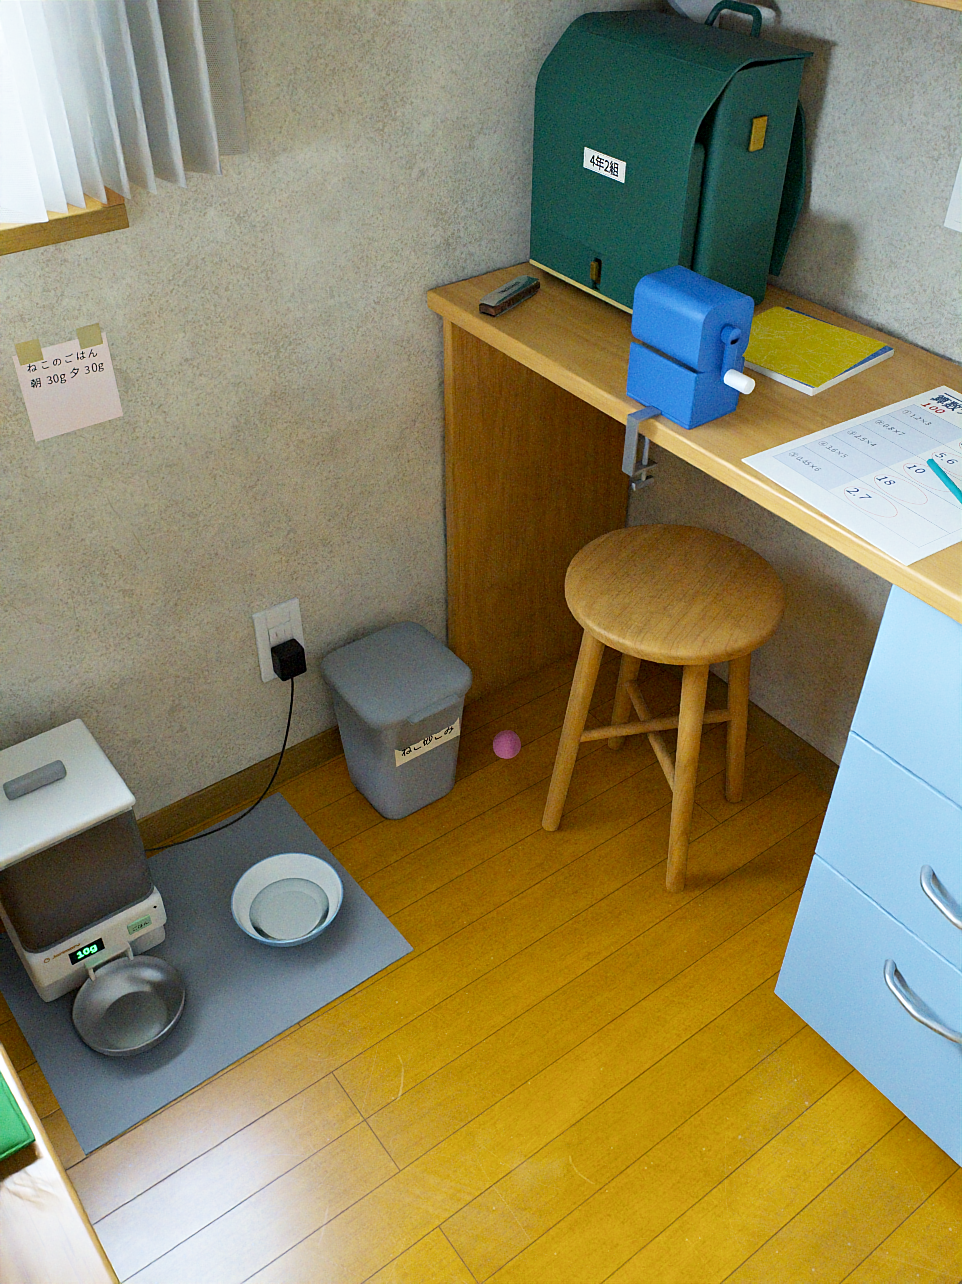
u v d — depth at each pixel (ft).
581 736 5.231
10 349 3.874
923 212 4.184
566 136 4.382
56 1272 2.721
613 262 4.437
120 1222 4.148
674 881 5.261
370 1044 4.701
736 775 5.602
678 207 4.058
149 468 4.435
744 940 5.110
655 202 4.138
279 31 3.867
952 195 4.062
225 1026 4.748
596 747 6.036
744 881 5.363
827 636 5.405
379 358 4.830
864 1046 4.383
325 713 5.776
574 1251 4.084
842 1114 4.487
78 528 4.384
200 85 3.477
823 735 5.689
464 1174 4.293
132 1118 4.439
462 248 4.795
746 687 5.224
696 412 3.834
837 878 4.133
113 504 4.422
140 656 4.882
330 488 5.036
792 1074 4.615
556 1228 4.145
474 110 4.485
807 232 4.628
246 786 5.669
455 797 5.754
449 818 5.647
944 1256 4.082
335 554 5.257
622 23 4.255
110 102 3.349
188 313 4.199
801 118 4.344
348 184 4.320
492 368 5.100
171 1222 4.149
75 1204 2.845
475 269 4.893
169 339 4.206
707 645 4.480
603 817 5.661
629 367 3.977
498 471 5.467
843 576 5.179
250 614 5.134
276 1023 4.760
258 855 5.445
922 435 3.846
